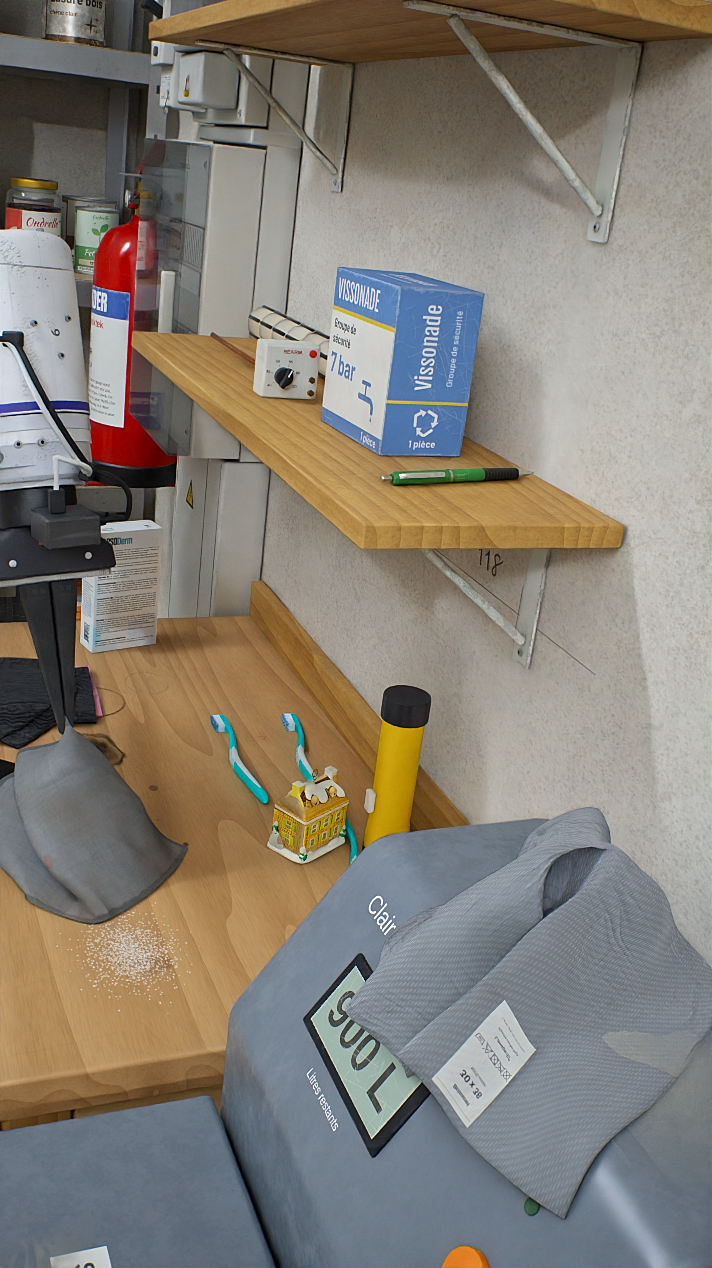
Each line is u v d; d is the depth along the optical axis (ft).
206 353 4.224
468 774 3.488
